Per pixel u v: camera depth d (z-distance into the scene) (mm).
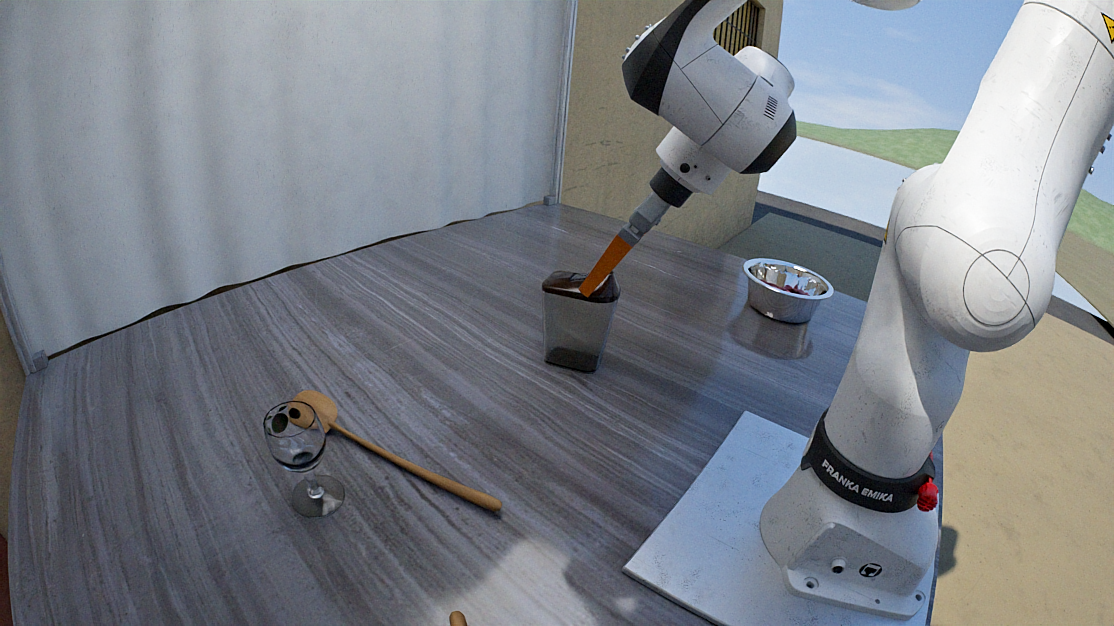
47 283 453
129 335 597
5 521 347
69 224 471
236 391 539
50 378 428
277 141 813
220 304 748
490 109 1252
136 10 443
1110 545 867
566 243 1205
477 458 511
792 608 335
